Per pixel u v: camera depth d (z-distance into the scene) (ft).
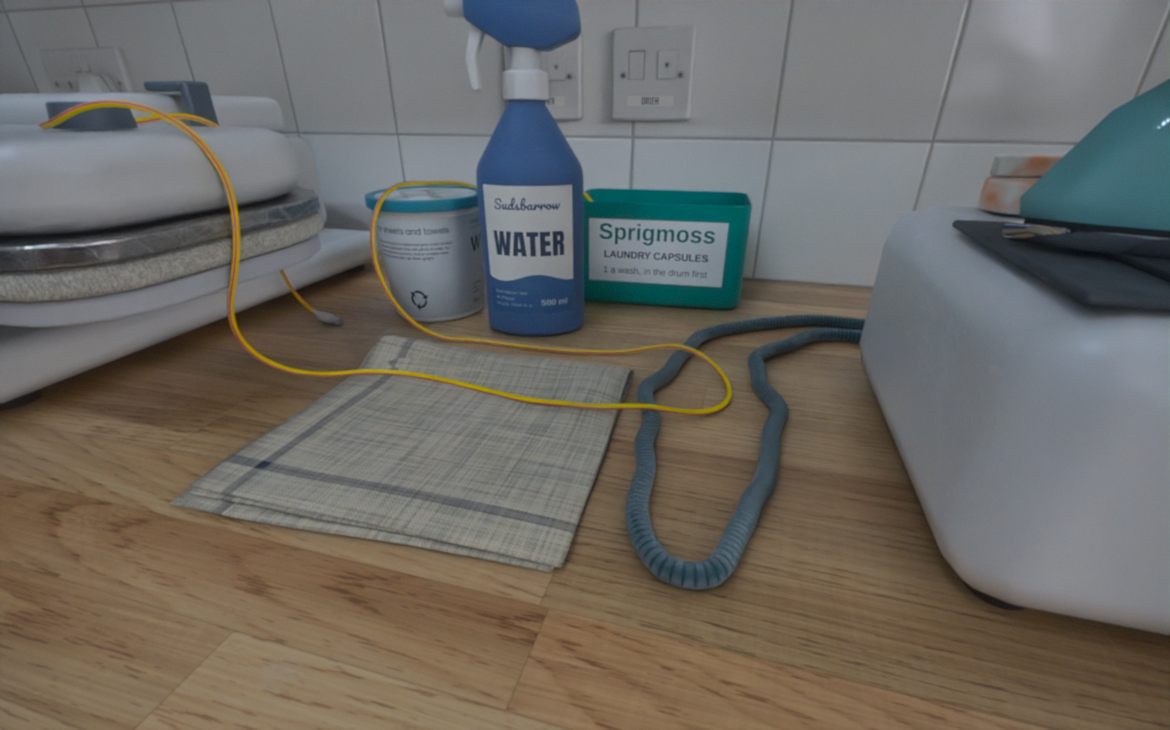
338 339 1.504
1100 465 0.526
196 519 0.841
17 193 0.798
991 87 1.613
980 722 0.561
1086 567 0.574
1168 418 0.491
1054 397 0.529
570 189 1.366
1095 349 0.506
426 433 1.041
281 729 0.556
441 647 0.641
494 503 0.848
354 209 2.393
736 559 0.734
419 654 0.632
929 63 1.628
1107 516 0.544
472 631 0.660
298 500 0.854
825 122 1.767
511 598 0.705
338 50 2.103
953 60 1.610
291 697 0.586
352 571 0.746
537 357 1.315
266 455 0.966
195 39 2.247
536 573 0.743
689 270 1.675
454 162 2.172
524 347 1.436
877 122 1.728
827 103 1.743
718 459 0.988
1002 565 0.612
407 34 2.006
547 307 1.477
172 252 0.955
